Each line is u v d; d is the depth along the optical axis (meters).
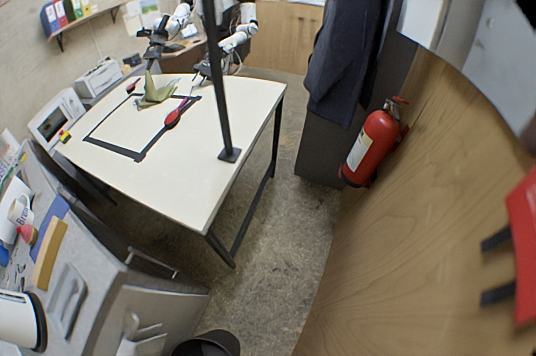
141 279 0.387
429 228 0.307
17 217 0.246
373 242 0.594
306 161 1.323
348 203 1.130
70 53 0.807
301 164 1.372
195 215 0.466
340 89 0.670
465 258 0.165
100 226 0.614
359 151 0.683
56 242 0.275
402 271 0.353
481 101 0.149
